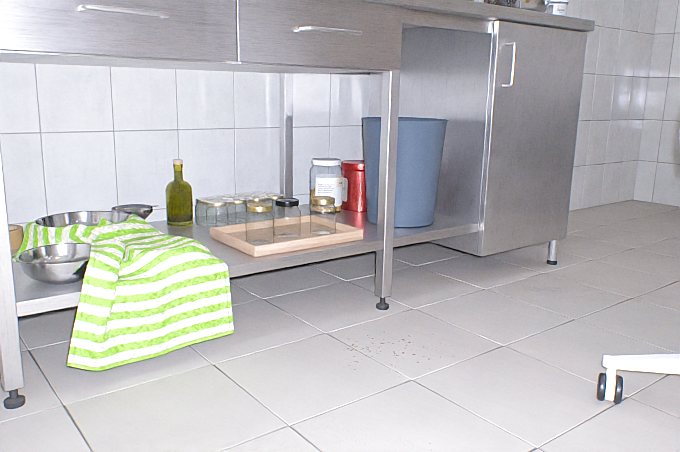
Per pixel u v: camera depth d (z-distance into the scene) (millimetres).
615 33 3413
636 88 3662
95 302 1280
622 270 2302
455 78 2032
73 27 1148
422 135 1849
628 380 1410
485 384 1376
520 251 2548
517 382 1389
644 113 3770
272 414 1229
